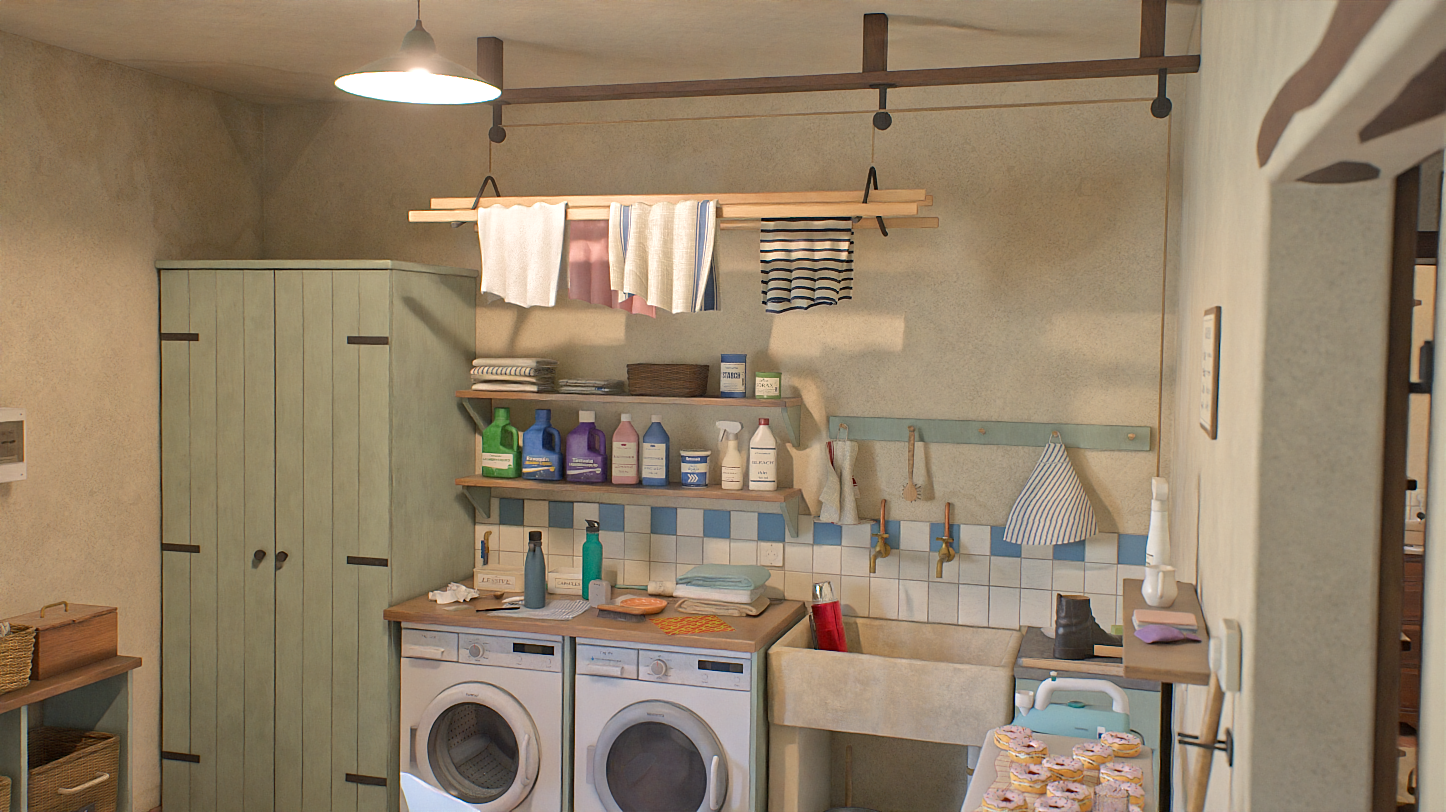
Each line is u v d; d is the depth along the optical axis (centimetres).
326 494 437.9
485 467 469.3
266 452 444.3
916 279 434.9
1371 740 164.3
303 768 445.2
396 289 431.1
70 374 420.2
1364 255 161.8
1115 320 416.3
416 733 430.4
